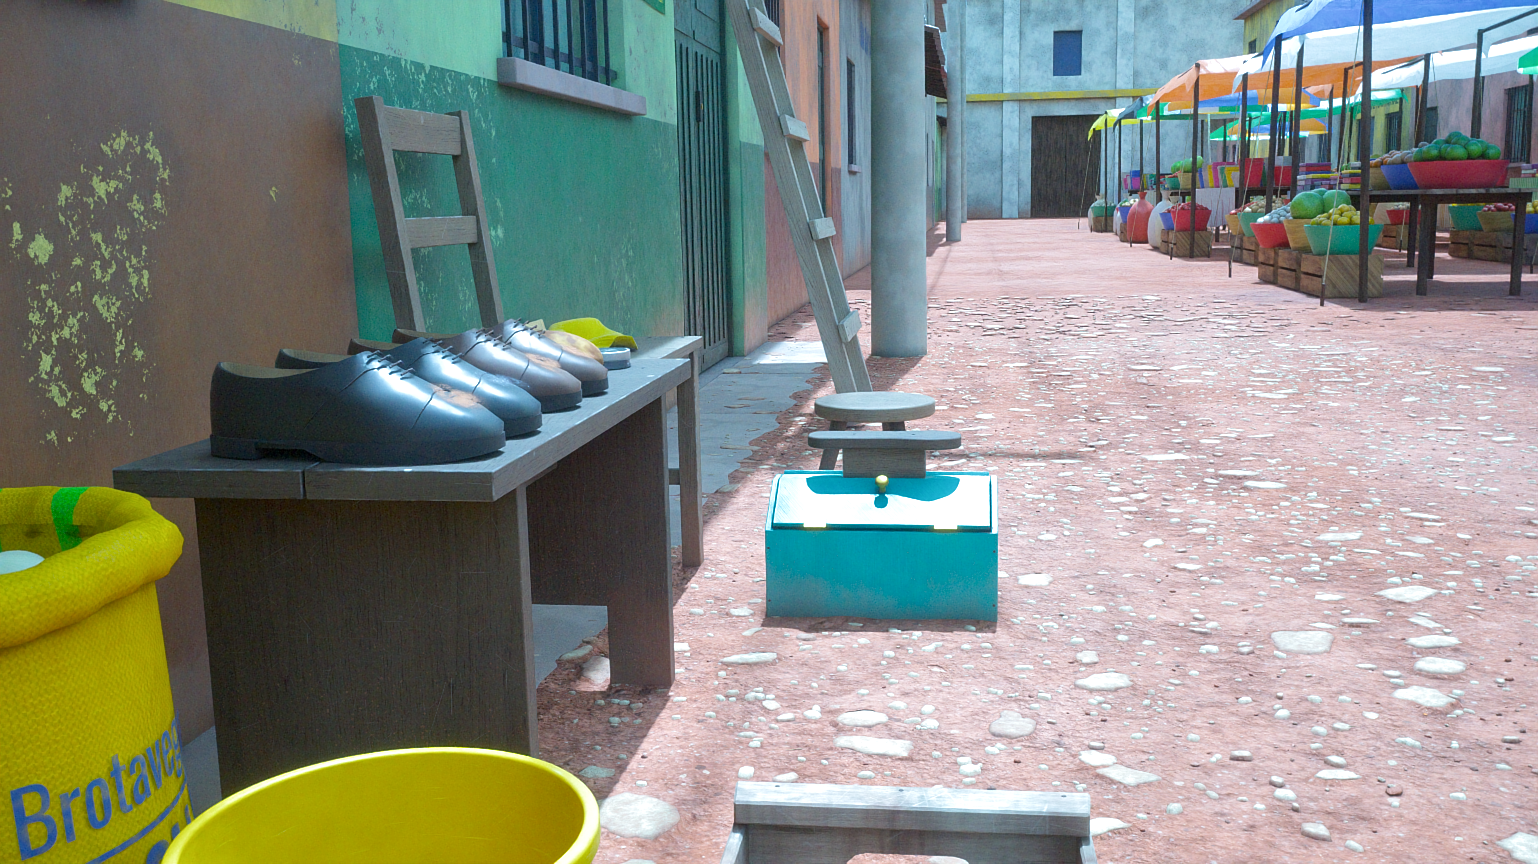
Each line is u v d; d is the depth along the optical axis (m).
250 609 1.362
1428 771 1.639
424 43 2.558
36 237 1.506
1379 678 1.956
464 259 2.767
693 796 1.616
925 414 2.886
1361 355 5.747
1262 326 7.054
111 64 1.634
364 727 1.366
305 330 2.107
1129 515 2.985
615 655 1.978
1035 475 3.432
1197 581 2.475
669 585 1.956
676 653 2.126
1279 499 3.107
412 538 1.324
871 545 2.254
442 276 2.652
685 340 2.496
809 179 4.542
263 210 1.983
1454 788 1.591
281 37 2.032
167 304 1.749
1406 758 1.674
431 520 1.318
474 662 1.336
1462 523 2.852
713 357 5.775
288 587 1.352
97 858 0.955
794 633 2.218
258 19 1.966
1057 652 2.094
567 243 3.469
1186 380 5.073
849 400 2.959
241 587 1.360
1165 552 2.672
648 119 4.318
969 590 2.242
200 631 1.827
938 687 1.954
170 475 1.239
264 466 1.238
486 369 1.507
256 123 1.963
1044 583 2.455
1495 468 3.387
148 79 1.707
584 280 3.620
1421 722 1.792
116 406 1.645
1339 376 5.130
